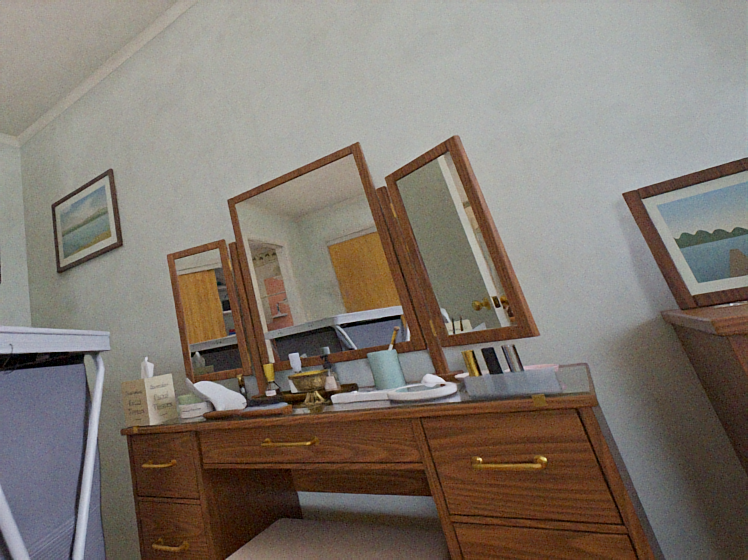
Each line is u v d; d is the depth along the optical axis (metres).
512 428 0.739
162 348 1.865
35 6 1.913
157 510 1.210
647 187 0.924
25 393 0.754
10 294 2.513
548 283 1.073
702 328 0.656
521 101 1.154
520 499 0.721
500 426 0.750
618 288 0.993
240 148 1.729
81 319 2.248
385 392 0.947
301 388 1.085
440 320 1.116
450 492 0.784
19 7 1.904
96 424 0.875
